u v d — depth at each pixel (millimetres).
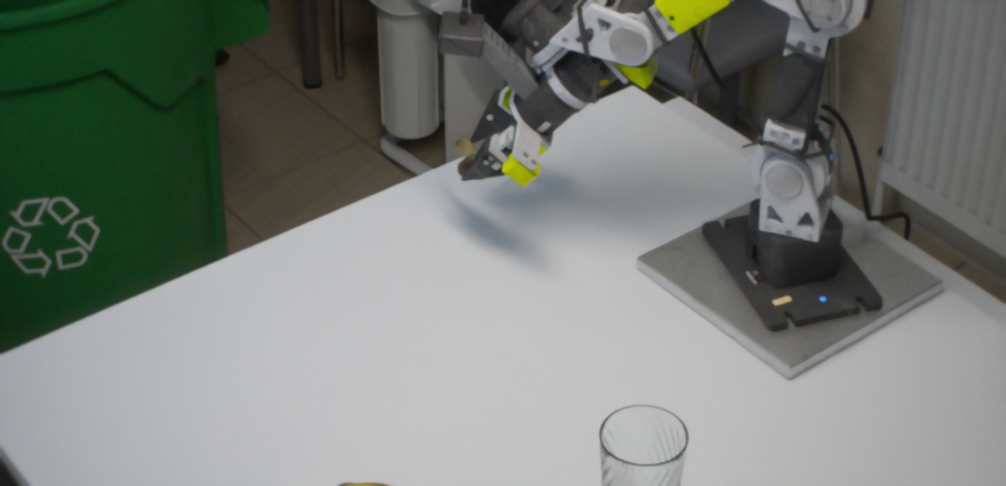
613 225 1941
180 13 2563
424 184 2003
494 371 1747
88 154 2565
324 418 1692
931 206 3106
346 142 3543
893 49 3181
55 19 2386
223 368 1749
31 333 2728
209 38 2687
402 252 1902
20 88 2444
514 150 1781
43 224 2606
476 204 1972
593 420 1690
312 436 1671
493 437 1671
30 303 2692
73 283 2685
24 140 2513
